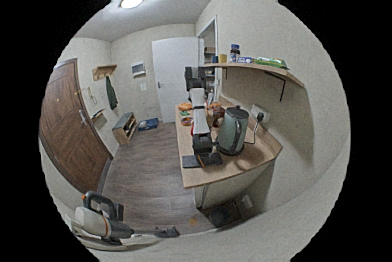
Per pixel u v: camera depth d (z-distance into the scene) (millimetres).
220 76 981
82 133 737
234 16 318
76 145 587
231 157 479
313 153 186
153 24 930
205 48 1763
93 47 445
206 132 405
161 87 1900
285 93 316
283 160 387
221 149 509
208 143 388
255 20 203
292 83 250
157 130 2222
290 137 336
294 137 309
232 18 354
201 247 231
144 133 2144
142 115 2377
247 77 576
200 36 1241
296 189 256
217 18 514
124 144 1839
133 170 1341
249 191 726
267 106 473
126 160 1493
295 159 300
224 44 674
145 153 1649
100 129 1210
